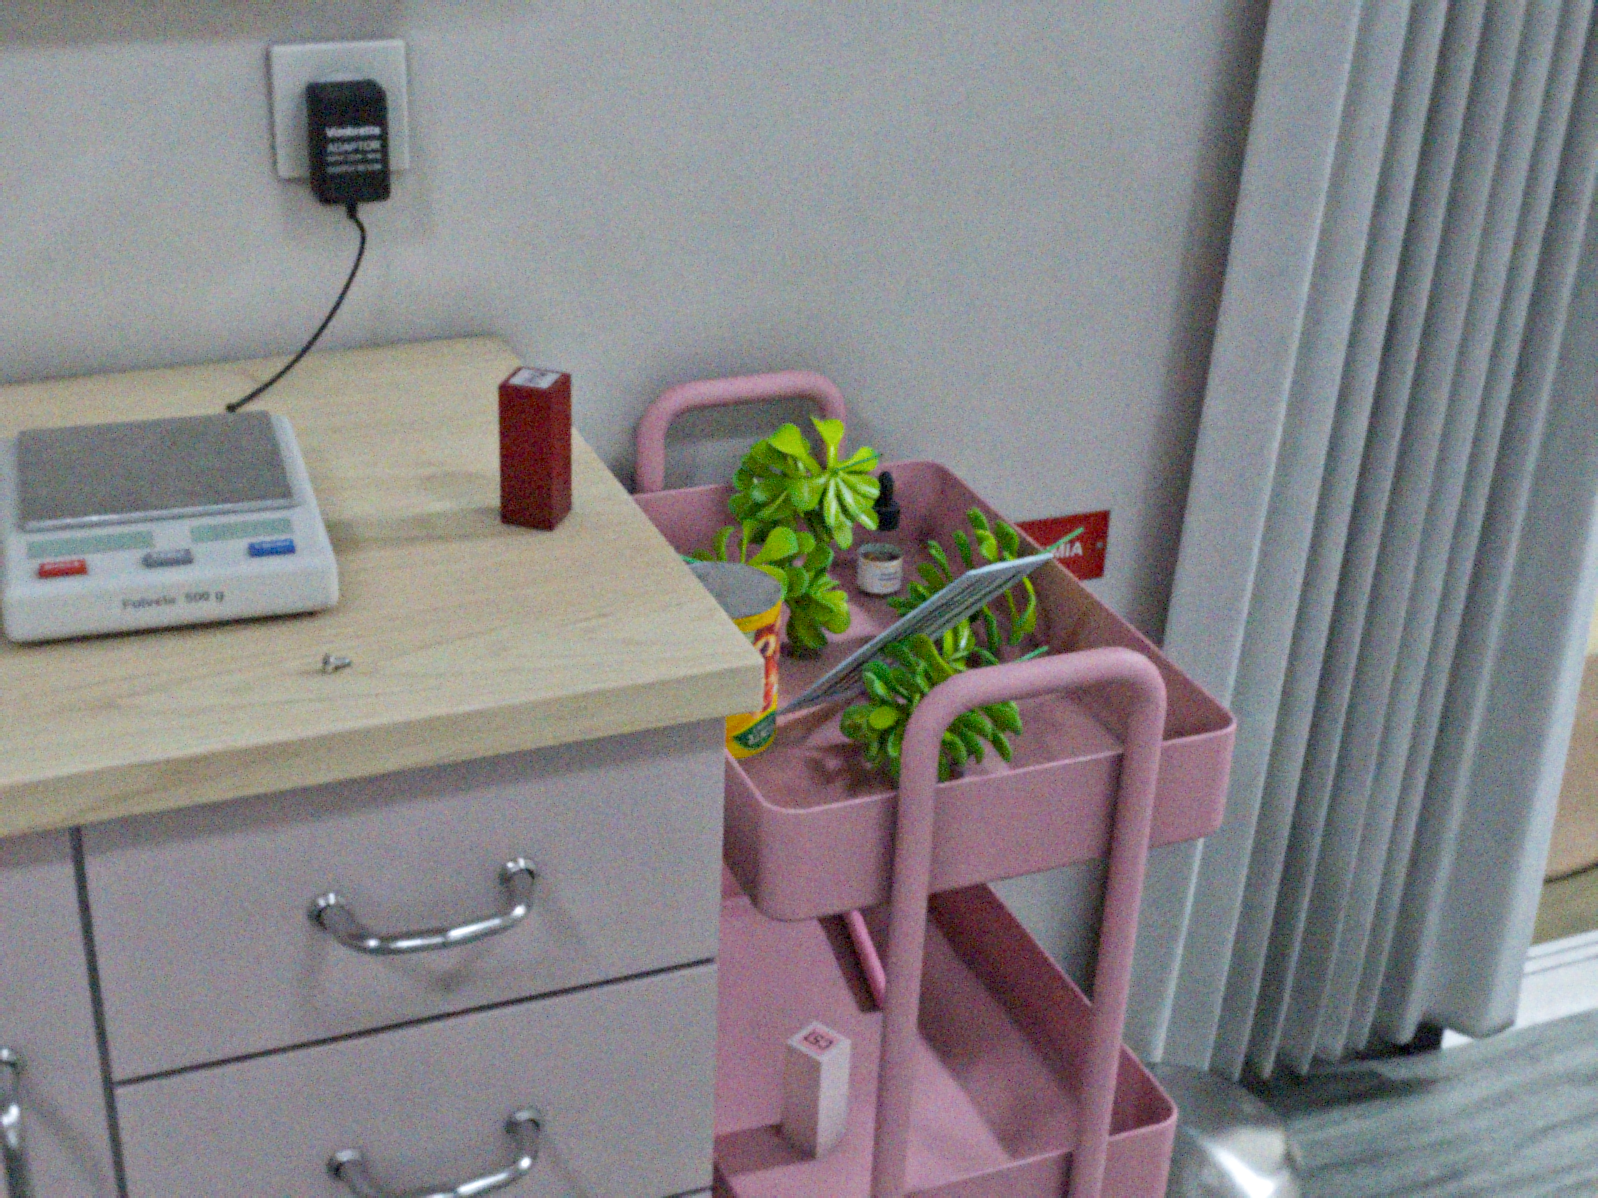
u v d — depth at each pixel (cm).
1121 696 139.7
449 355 143.5
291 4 133.3
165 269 137.4
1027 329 164.2
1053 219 160.9
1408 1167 202.4
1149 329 168.5
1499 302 170.7
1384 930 201.8
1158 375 170.8
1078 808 124.2
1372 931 203.1
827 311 157.0
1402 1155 203.9
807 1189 142.7
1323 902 197.4
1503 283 169.9
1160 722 121.1
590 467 127.9
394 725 101.0
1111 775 124.1
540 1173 119.0
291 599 108.2
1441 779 196.7
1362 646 186.3
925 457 165.7
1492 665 195.2
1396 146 162.3
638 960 115.2
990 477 168.8
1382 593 182.9
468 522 120.4
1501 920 203.1
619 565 116.3
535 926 111.6
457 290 145.5
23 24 127.9
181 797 98.4
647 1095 119.5
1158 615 181.4
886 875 120.8
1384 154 163.3
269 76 134.7
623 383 153.2
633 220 148.2
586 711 104.8
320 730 99.8
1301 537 174.3
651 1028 117.5
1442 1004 211.6
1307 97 154.9
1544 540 187.6
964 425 165.8
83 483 113.4
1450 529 180.1
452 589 113.0
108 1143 107.4
